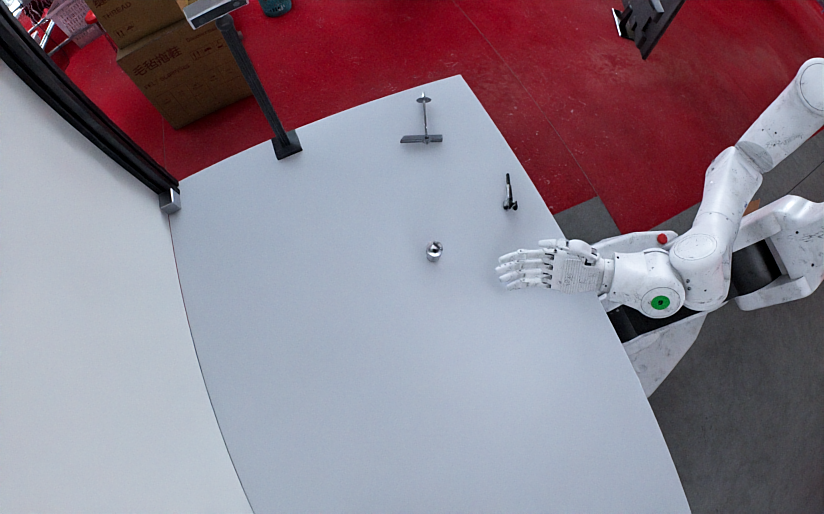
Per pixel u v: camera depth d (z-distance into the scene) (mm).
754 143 459
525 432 559
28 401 202
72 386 272
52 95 324
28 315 240
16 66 242
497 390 581
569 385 585
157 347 470
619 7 2084
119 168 512
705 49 2031
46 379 238
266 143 717
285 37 1828
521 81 1754
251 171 695
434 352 598
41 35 2080
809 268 444
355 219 668
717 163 540
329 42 1812
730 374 1305
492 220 676
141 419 364
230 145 1580
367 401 569
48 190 316
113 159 493
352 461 537
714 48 2056
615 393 581
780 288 519
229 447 532
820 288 1458
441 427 560
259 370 576
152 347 457
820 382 1276
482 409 570
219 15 380
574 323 619
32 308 249
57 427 226
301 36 1830
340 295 623
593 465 541
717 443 1207
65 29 1651
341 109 1654
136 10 983
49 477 186
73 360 289
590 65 1833
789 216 463
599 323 620
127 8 951
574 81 1779
